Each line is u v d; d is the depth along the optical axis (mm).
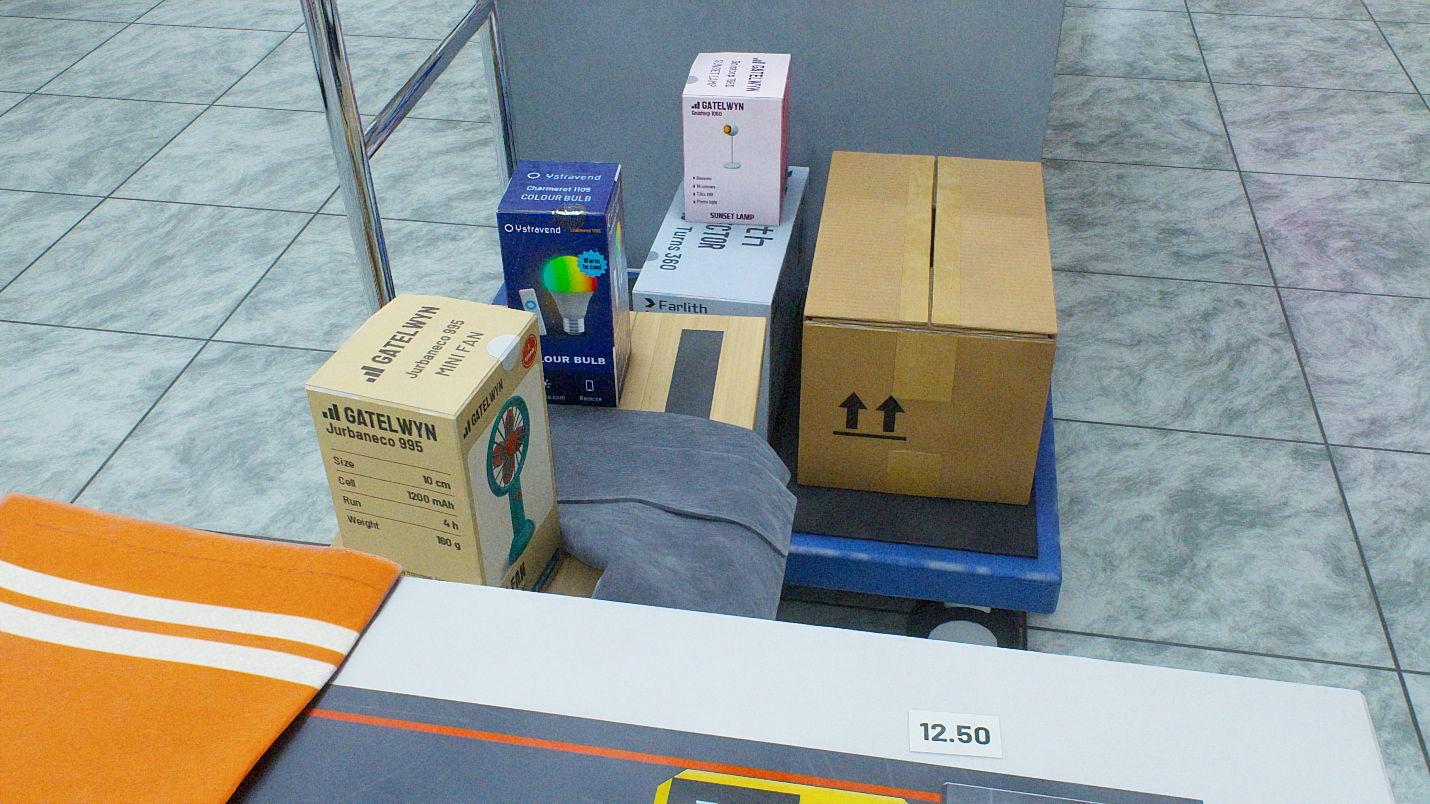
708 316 889
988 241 1145
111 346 1660
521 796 366
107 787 365
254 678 396
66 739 379
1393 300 1700
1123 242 1829
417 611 424
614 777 370
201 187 2002
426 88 1109
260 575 428
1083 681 396
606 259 745
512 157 1353
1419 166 1997
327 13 922
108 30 2529
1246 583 1296
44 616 418
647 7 1331
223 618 416
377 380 563
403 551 605
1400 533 1349
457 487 567
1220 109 2170
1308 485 1412
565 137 1435
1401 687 1188
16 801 362
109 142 2133
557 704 392
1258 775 368
